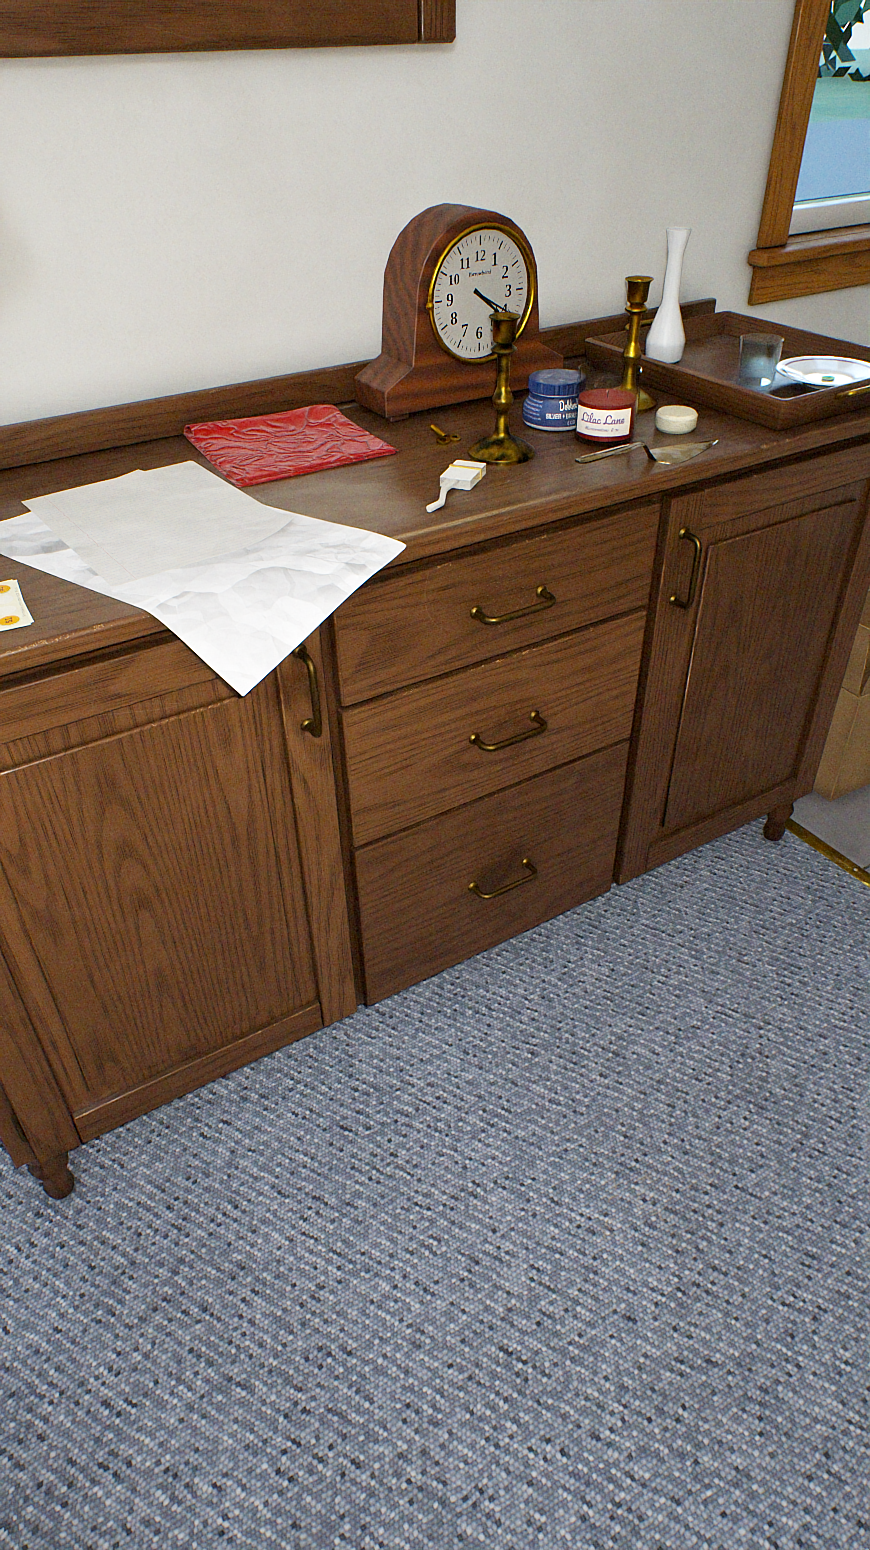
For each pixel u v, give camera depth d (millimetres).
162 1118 1473
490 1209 1351
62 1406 1168
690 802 1631
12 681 919
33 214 1131
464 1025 1599
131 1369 1198
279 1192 1376
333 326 1385
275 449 1254
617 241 1554
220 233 1245
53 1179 1337
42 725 944
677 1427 1138
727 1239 1311
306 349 1381
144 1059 1264
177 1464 1118
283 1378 1187
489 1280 1275
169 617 922
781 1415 1146
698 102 1502
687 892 1832
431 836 1328
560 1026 1594
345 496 1136
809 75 1562
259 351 1348
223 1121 1467
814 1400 1157
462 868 1399
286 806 1176
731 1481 1095
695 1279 1271
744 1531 1059
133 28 1069
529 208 1447
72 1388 1183
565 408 1282
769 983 1656
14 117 1076
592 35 1363
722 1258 1291
